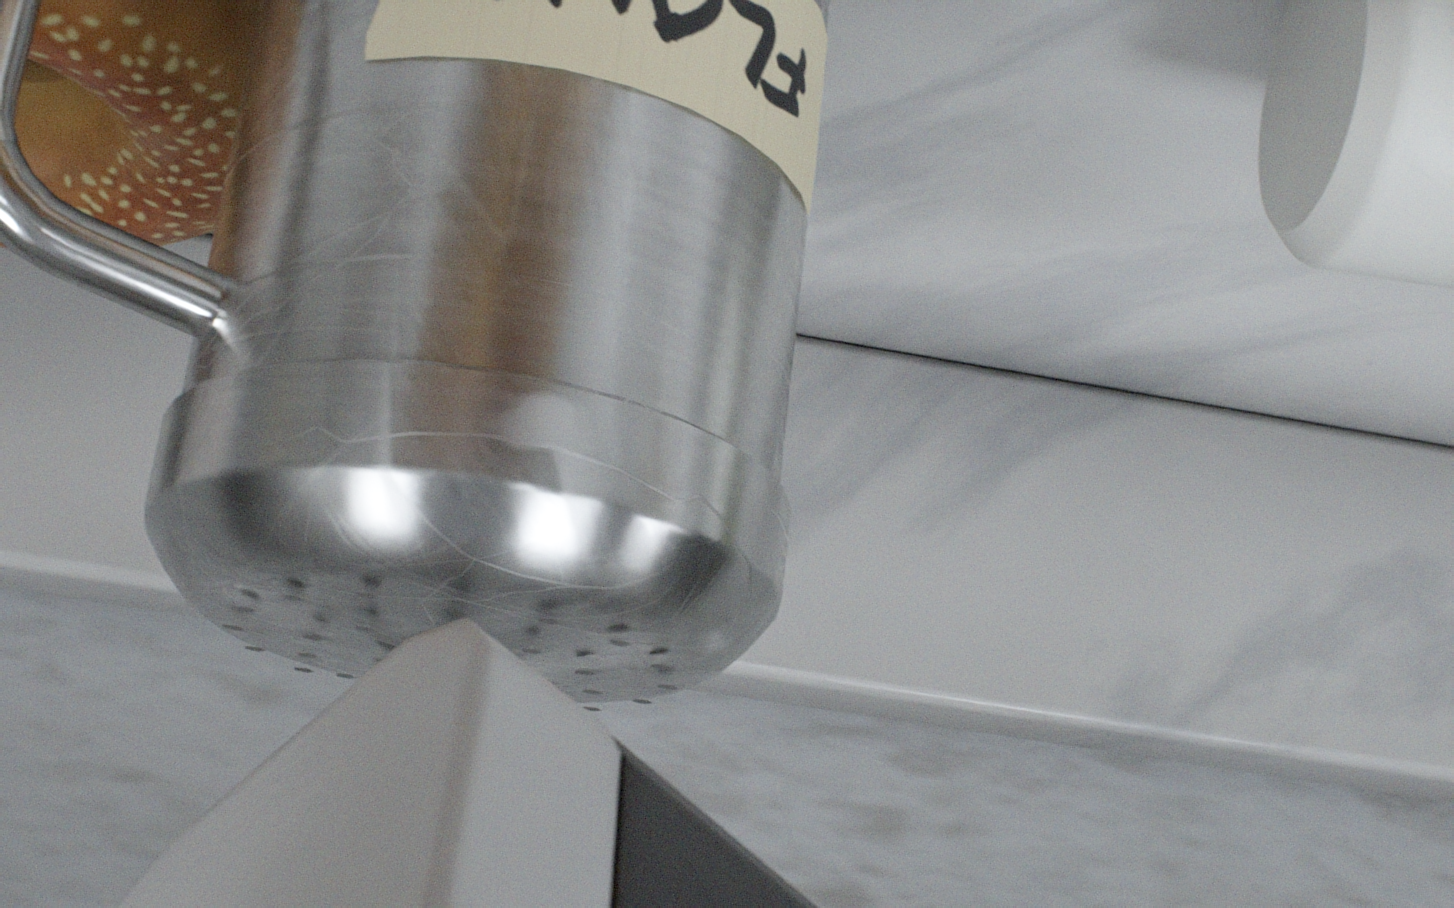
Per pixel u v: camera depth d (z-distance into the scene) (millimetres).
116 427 397
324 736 58
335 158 227
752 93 239
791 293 246
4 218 224
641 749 425
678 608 224
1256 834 442
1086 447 431
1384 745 423
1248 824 443
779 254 242
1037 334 416
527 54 227
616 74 228
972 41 317
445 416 212
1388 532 437
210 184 314
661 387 223
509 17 228
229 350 227
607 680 244
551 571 215
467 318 217
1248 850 441
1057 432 431
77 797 403
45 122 327
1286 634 426
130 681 411
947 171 356
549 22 228
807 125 251
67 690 408
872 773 432
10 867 397
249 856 56
